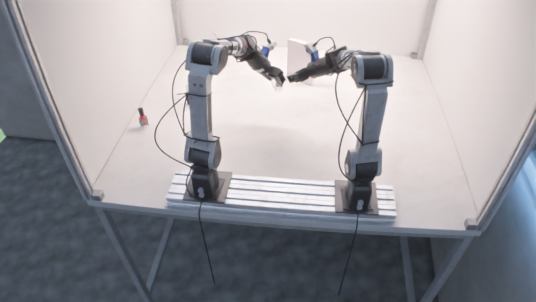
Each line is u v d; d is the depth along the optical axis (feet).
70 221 7.337
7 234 7.010
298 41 5.189
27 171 8.343
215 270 6.658
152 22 5.276
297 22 6.055
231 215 3.795
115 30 4.235
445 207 3.870
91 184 3.826
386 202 3.753
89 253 6.809
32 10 2.774
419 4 5.620
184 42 6.369
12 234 7.019
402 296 6.280
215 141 3.430
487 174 3.655
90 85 3.830
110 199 3.907
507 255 4.074
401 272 6.628
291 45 5.263
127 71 4.668
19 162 8.561
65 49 3.312
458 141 4.493
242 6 5.951
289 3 5.850
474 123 4.049
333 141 4.619
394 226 3.699
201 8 6.025
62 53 3.273
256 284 6.471
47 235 7.055
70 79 3.452
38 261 6.606
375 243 7.097
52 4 3.021
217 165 3.596
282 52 6.227
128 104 4.788
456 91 4.630
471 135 4.115
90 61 3.778
